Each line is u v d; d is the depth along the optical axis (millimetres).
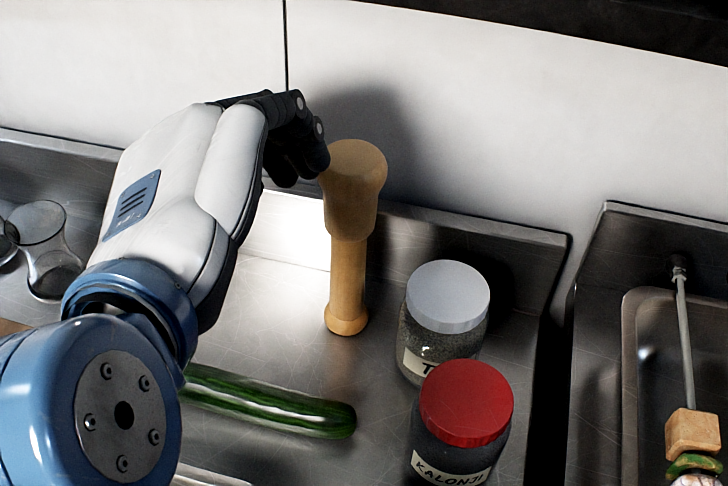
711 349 584
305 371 638
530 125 579
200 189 344
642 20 452
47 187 747
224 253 326
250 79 616
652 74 517
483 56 545
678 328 579
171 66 627
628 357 520
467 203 656
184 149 365
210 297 320
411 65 567
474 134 599
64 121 711
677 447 453
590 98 546
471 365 525
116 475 226
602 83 534
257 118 378
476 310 565
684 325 534
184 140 370
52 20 621
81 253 731
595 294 650
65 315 298
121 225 344
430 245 663
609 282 648
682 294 557
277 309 689
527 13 471
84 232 754
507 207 647
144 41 614
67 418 214
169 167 359
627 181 592
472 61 551
